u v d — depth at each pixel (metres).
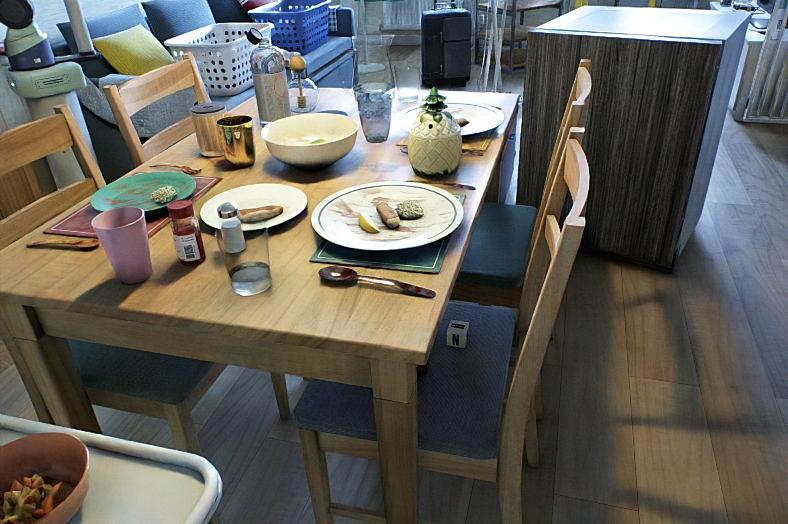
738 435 1.598
